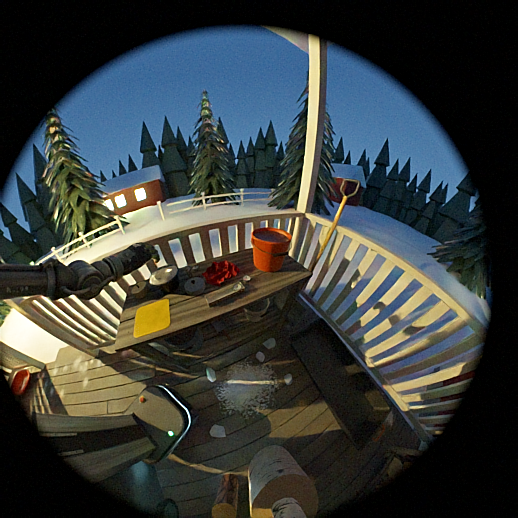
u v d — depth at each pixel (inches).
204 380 31.61
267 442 18.11
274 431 20.19
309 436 17.59
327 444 14.68
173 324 17.03
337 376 28.18
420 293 12.22
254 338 42.36
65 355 29.25
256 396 28.00
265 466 10.51
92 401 18.50
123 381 27.22
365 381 22.45
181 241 26.46
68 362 24.79
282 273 25.16
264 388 29.57
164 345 39.59
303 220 37.21
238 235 32.30
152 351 19.22
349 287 29.70
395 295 17.65
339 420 16.27
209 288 22.61
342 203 23.46
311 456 13.31
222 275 25.14
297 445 16.38
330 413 20.96
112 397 22.13
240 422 22.65
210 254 32.19
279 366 34.28
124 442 8.06
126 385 26.50
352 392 23.20
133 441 9.49
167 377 31.19
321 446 14.72
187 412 20.62
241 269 26.54
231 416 23.92
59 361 23.14
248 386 30.30
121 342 13.93
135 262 10.07
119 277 8.58
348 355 29.42
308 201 32.89
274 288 22.10
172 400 20.93
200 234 27.57
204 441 18.35
